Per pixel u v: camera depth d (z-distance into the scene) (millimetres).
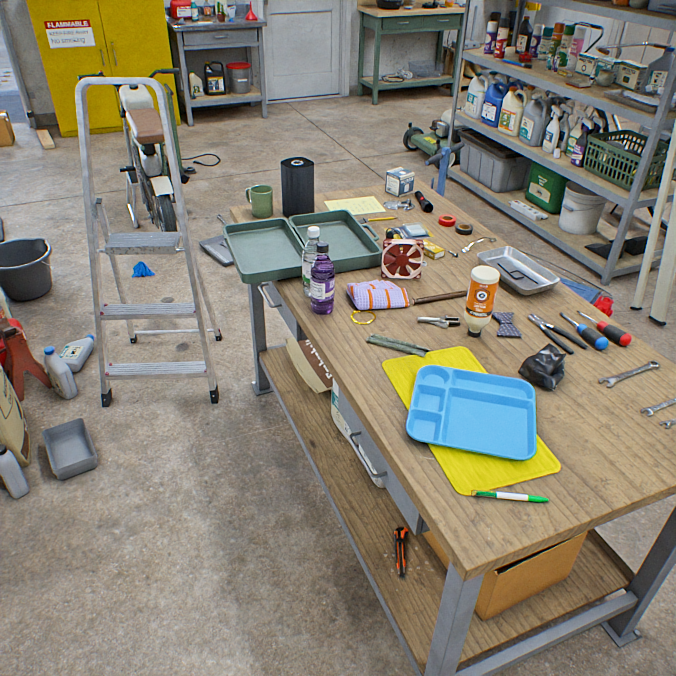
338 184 4602
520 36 4040
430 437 1248
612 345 1529
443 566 1710
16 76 5375
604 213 4239
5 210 4134
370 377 1412
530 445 1222
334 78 6650
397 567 1695
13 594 1861
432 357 1472
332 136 5543
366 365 1448
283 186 2055
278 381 2358
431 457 1211
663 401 1358
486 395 1336
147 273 3431
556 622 1814
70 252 3659
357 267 1813
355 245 1939
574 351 1506
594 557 1741
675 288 3417
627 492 1146
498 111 4068
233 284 3382
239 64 5834
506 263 1842
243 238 1948
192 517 2103
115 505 2139
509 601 1583
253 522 2089
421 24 6124
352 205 2209
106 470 2270
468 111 4352
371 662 1710
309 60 6443
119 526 2068
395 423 1288
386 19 5953
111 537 2032
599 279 3487
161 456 2331
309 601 1857
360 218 2122
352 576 1928
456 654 1308
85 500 2155
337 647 1743
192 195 4390
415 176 4761
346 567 1953
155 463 2301
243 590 1883
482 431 1264
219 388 2660
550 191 3930
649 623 1815
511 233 3959
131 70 5304
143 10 5083
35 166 4816
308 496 2184
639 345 1531
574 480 1168
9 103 6269
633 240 3504
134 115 3468
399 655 1727
